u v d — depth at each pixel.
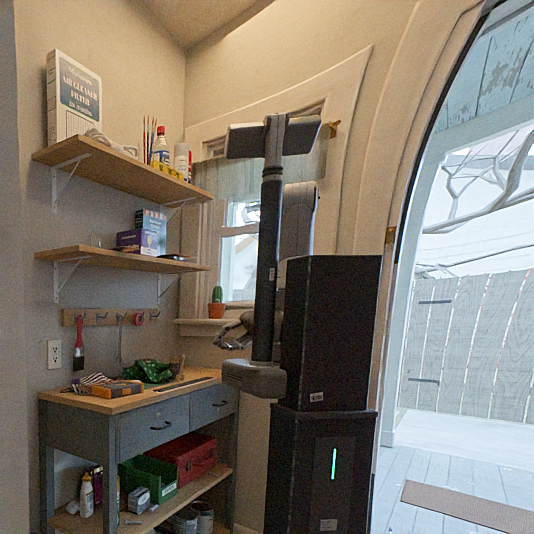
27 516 0.323
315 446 1.026
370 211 1.472
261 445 1.862
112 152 1.282
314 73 1.575
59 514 1.488
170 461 1.684
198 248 1.966
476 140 3.001
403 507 2.389
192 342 2.048
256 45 1.704
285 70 1.637
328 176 1.549
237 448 1.944
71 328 1.532
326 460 1.034
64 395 1.344
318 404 1.030
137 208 1.759
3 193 0.278
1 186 0.276
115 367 1.757
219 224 1.973
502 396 4.208
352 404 1.037
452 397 4.389
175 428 1.454
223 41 1.792
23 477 0.315
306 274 0.985
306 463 1.034
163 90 1.815
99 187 1.571
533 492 2.755
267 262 1.028
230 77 1.781
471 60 2.392
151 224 1.753
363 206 1.483
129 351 1.822
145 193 1.704
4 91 0.271
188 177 1.796
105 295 1.660
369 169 1.464
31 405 1.421
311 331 1.000
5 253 0.283
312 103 1.572
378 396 1.558
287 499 1.058
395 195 1.439
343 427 1.027
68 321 1.491
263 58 1.688
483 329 4.216
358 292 0.994
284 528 1.074
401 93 1.418
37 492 1.485
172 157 1.918
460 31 1.378
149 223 1.741
